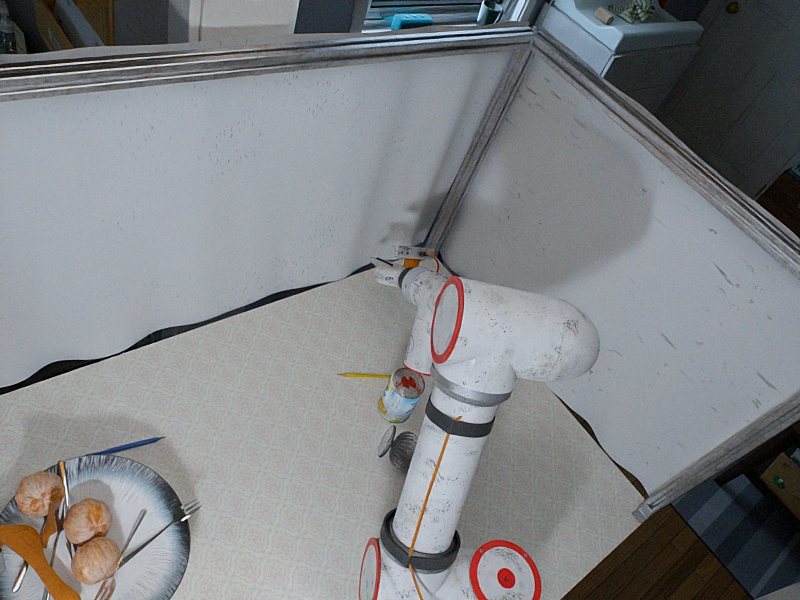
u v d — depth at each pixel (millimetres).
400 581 873
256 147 1054
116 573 941
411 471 867
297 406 1264
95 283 1045
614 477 1388
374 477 1215
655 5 3082
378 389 1350
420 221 1579
